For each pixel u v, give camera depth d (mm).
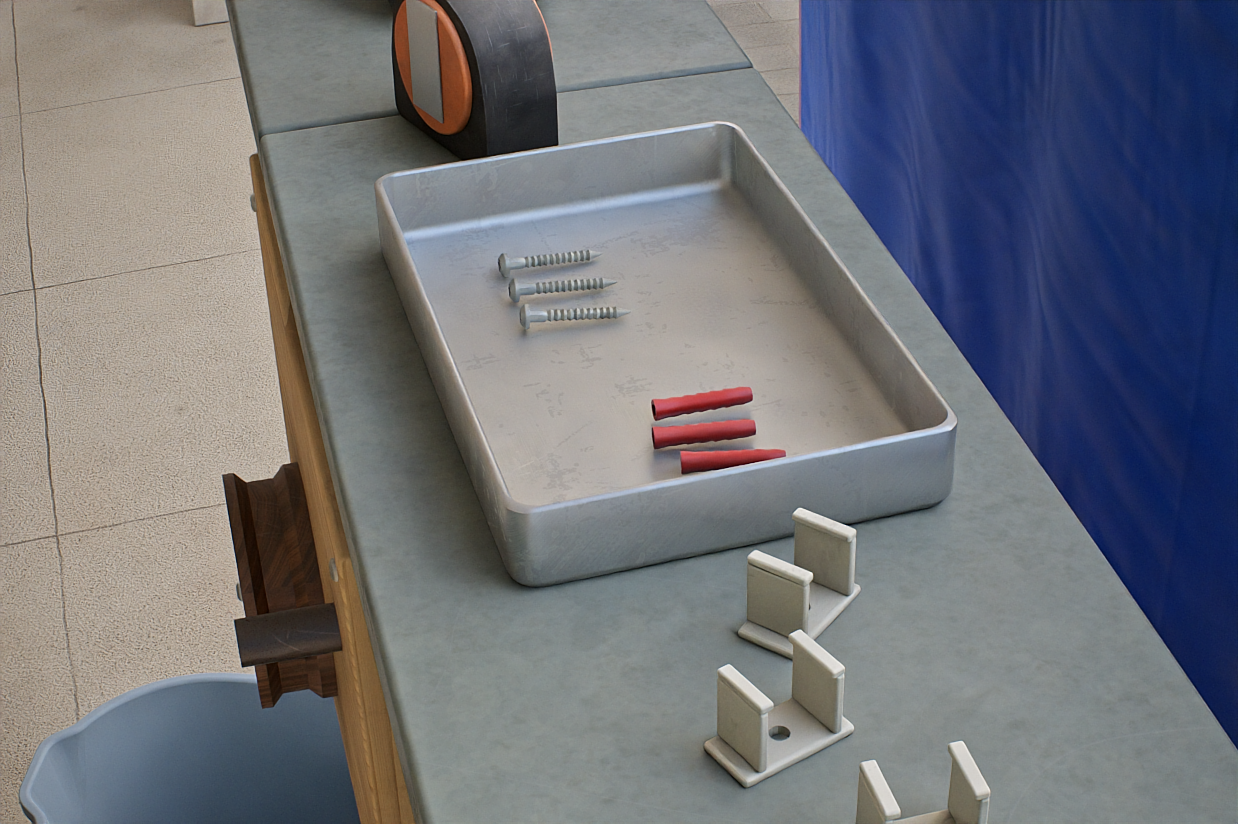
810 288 681
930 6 936
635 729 522
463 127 760
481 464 579
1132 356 795
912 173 1010
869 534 585
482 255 711
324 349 671
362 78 837
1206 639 796
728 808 499
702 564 576
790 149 777
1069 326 839
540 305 684
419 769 512
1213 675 796
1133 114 754
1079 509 864
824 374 647
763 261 704
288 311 969
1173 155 735
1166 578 812
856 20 1029
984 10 877
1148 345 782
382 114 812
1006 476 606
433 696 534
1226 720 790
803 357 655
